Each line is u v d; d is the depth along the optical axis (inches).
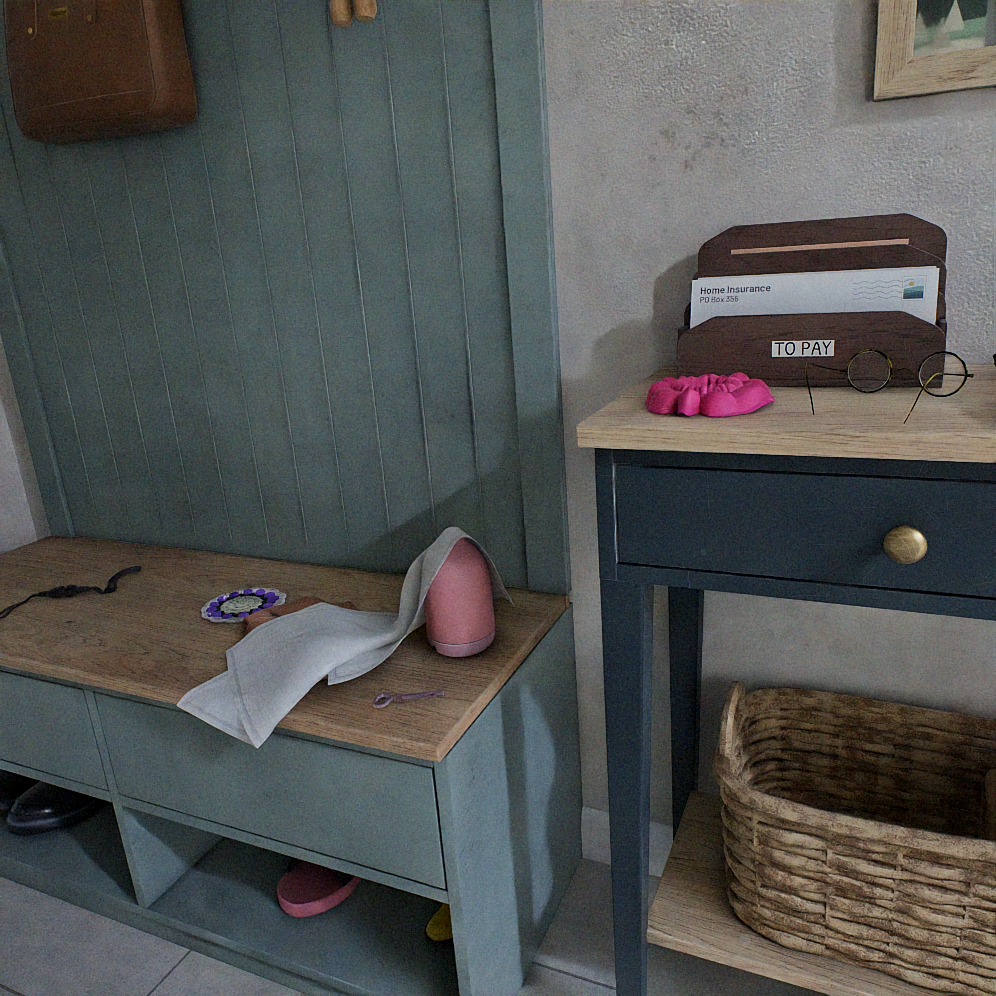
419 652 41.27
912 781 39.69
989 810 33.92
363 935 44.34
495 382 44.84
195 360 53.31
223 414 53.72
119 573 54.53
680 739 45.83
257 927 45.41
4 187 55.73
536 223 40.82
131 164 50.67
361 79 42.77
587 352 42.73
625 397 34.04
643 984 37.93
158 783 43.12
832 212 36.14
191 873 49.81
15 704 46.56
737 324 33.74
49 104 45.91
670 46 36.81
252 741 35.96
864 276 32.57
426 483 48.72
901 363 31.67
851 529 27.41
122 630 46.37
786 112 35.71
